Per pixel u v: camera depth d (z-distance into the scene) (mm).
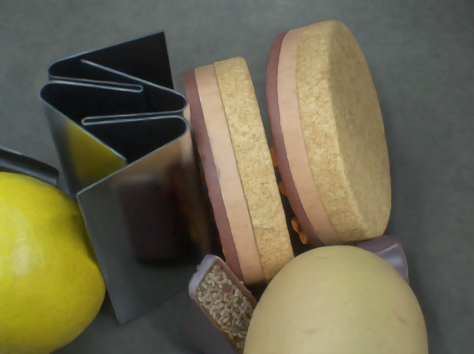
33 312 383
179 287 442
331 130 400
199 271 395
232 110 396
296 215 416
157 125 382
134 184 379
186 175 391
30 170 469
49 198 395
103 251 396
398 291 382
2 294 377
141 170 375
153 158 374
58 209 394
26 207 385
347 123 418
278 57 419
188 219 412
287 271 391
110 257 401
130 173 373
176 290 442
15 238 378
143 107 395
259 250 400
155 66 415
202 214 416
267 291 394
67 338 404
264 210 392
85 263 396
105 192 373
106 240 392
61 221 392
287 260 406
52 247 384
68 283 389
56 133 400
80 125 411
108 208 380
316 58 409
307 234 422
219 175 390
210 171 390
